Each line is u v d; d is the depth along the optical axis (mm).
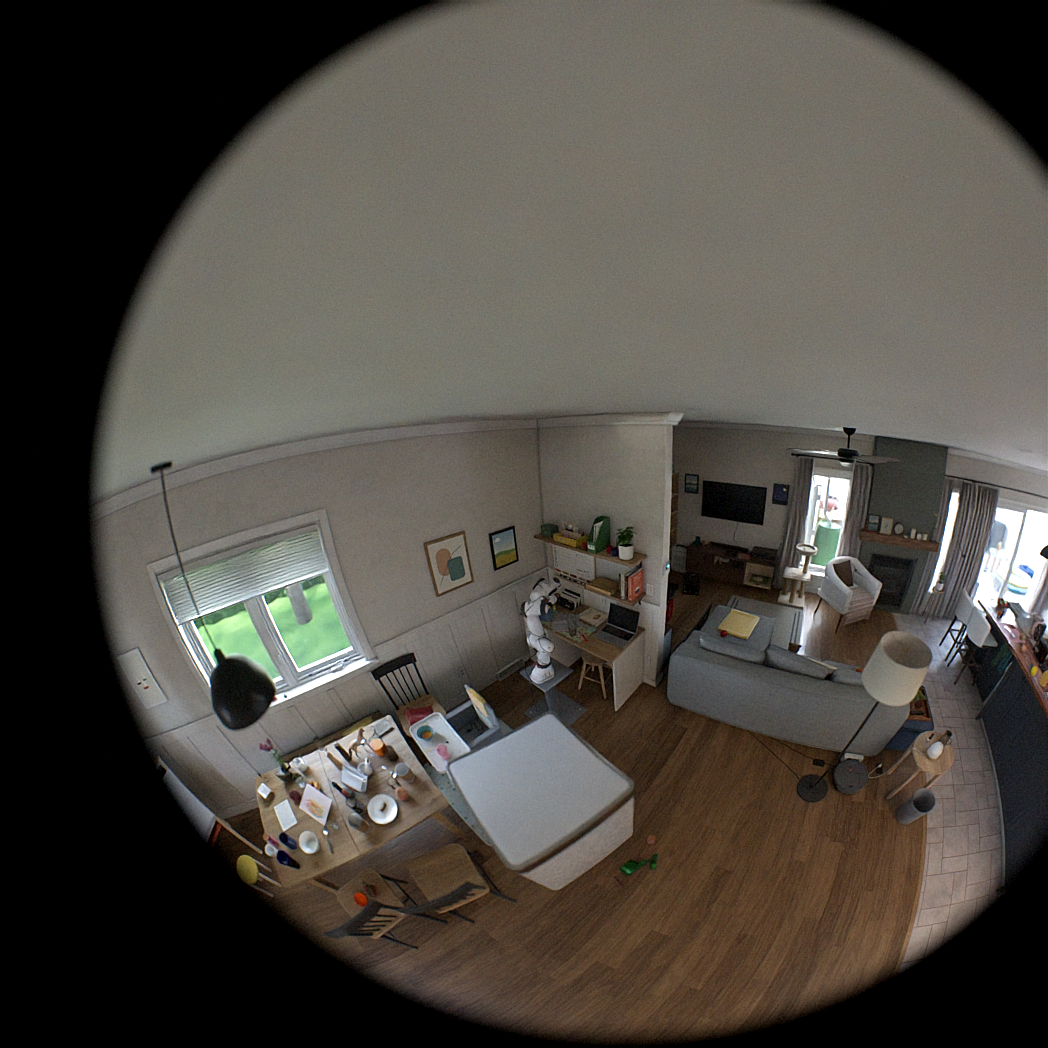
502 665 2877
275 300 78
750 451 4640
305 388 295
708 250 146
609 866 1040
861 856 672
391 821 674
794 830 1118
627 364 528
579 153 66
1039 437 309
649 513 2458
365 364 295
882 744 1406
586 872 981
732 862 990
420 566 2082
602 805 946
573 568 3097
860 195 60
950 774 871
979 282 65
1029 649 901
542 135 53
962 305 98
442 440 2133
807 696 1777
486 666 2703
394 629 1872
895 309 155
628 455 2450
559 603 3114
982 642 1562
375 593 1742
